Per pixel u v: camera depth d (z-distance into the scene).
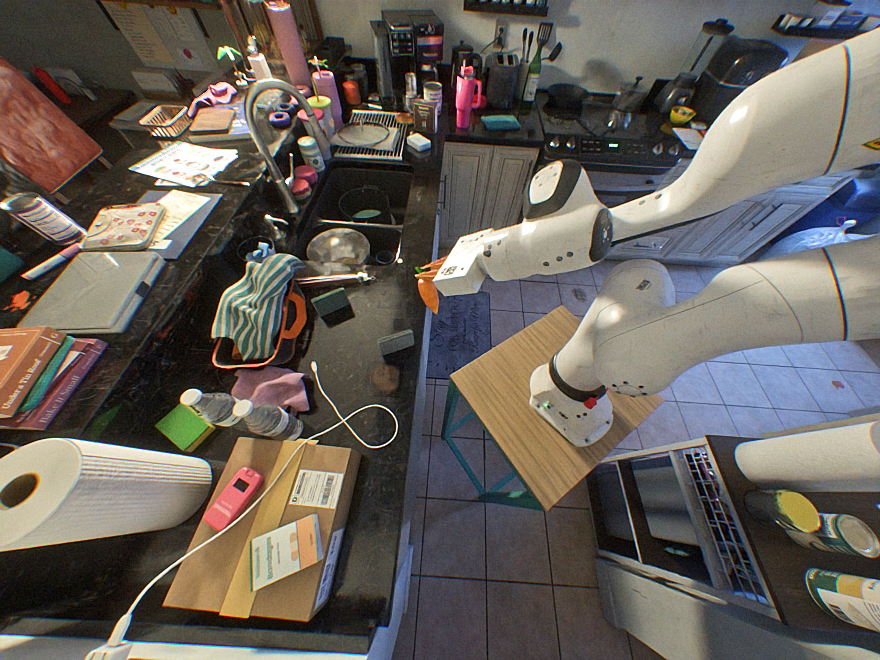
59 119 1.226
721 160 0.300
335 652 0.445
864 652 0.583
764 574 0.660
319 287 0.939
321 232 1.237
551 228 0.386
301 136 1.287
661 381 0.377
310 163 1.239
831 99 0.237
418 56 1.493
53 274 0.732
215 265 0.855
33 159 1.145
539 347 0.812
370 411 0.734
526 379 0.759
